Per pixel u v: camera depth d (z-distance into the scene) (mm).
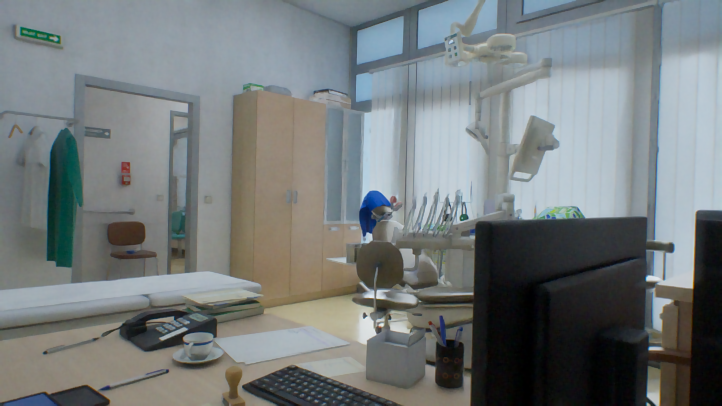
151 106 5976
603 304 565
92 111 5502
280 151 4877
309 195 5164
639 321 699
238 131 4907
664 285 1398
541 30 4229
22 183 3704
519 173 4381
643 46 3682
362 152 5728
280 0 5370
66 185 3492
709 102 3379
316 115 5204
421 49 5364
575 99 4048
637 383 541
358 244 2930
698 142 3432
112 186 5677
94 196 5541
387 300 2735
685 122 3485
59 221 3488
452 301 3038
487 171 4610
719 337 385
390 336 1105
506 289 415
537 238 461
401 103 5411
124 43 4207
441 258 3921
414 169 5272
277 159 4854
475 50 3100
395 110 5466
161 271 6122
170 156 6154
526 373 451
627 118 3753
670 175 3542
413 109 5266
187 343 1086
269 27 5276
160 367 1066
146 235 5975
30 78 3722
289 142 4955
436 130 5054
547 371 443
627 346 540
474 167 4723
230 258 4998
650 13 3639
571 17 4193
